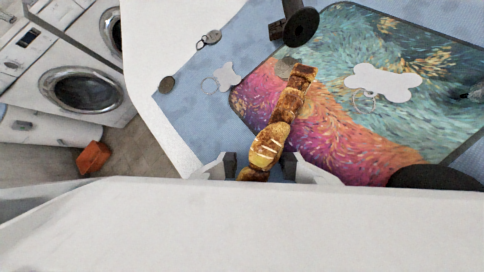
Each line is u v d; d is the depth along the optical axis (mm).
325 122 115
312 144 113
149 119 178
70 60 873
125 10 299
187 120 158
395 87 103
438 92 100
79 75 920
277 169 116
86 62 930
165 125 167
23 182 1005
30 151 1183
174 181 63
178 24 225
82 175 1329
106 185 62
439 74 103
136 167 1249
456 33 110
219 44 182
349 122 110
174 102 173
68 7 754
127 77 220
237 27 182
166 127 166
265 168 86
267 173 91
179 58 198
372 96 107
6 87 764
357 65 121
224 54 174
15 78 766
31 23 697
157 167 1185
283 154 97
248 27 176
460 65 101
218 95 157
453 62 103
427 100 101
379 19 129
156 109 180
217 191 54
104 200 53
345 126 110
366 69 116
